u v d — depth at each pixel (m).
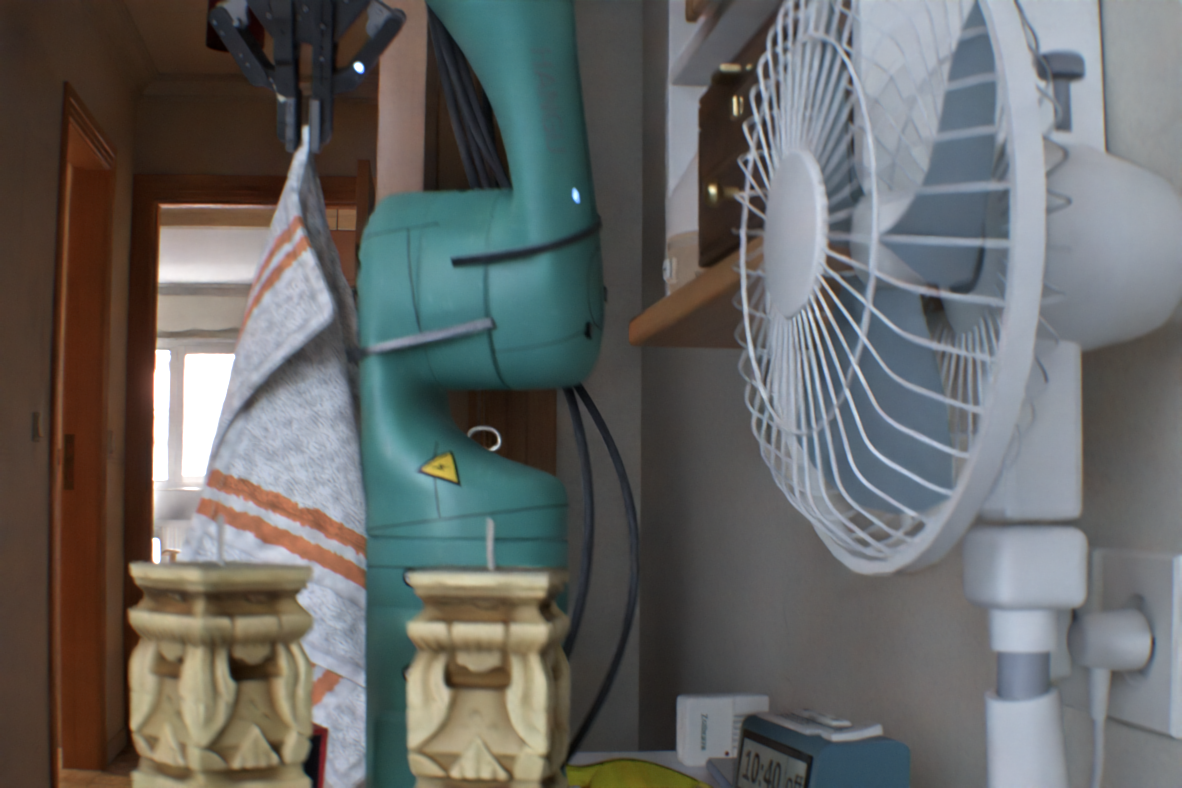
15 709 4.300
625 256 2.322
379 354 0.755
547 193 0.737
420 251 0.754
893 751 0.938
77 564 5.690
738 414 1.702
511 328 0.748
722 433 1.779
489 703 0.607
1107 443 0.835
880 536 1.220
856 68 0.820
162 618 0.620
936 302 1.027
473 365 0.764
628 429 2.312
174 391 13.088
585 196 0.763
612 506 2.306
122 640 6.292
